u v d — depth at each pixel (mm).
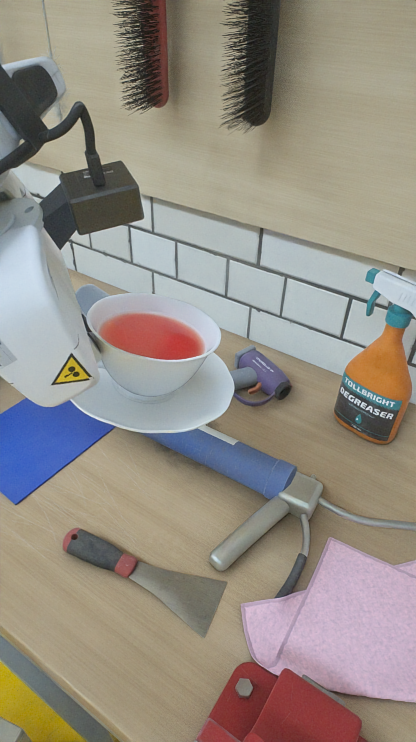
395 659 536
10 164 242
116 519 665
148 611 572
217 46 710
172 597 580
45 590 588
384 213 704
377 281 657
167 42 748
